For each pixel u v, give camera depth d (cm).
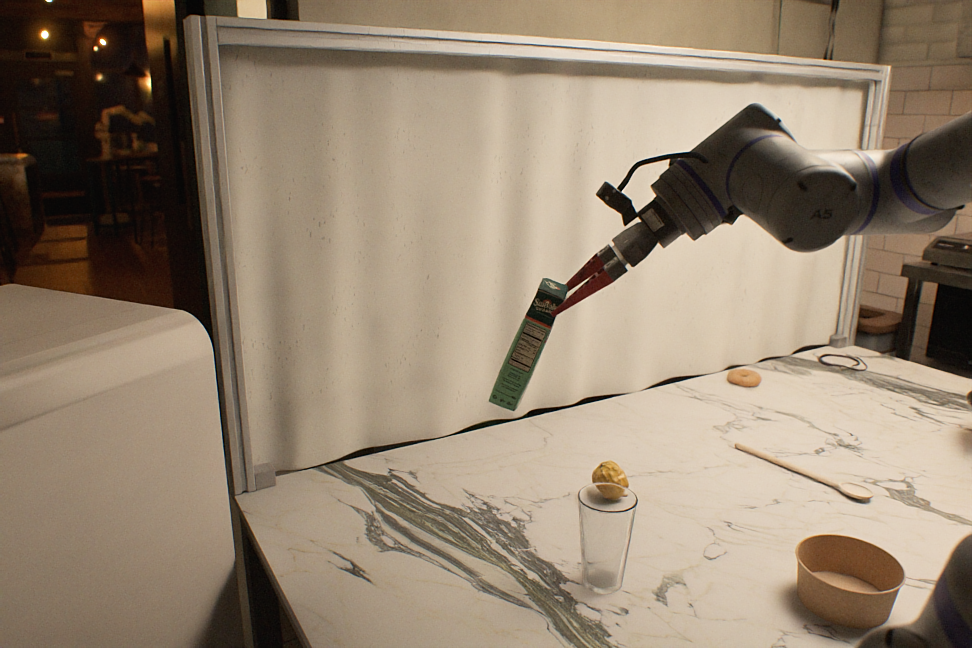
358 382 151.1
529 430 165.7
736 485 141.0
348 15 195.1
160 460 105.3
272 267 135.8
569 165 165.1
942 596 53.4
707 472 146.2
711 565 115.6
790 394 187.8
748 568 114.7
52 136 1018.6
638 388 189.3
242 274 132.2
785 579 111.8
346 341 146.4
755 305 206.6
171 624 110.7
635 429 166.5
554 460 151.3
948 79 293.2
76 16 995.5
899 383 195.7
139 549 103.5
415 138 144.0
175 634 111.7
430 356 156.9
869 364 211.0
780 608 105.1
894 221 82.3
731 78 183.3
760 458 152.2
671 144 177.4
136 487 101.9
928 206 76.9
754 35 275.0
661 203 93.5
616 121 167.8
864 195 79.7
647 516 130.0
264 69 126.3
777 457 152.7
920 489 139.0
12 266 676.0
